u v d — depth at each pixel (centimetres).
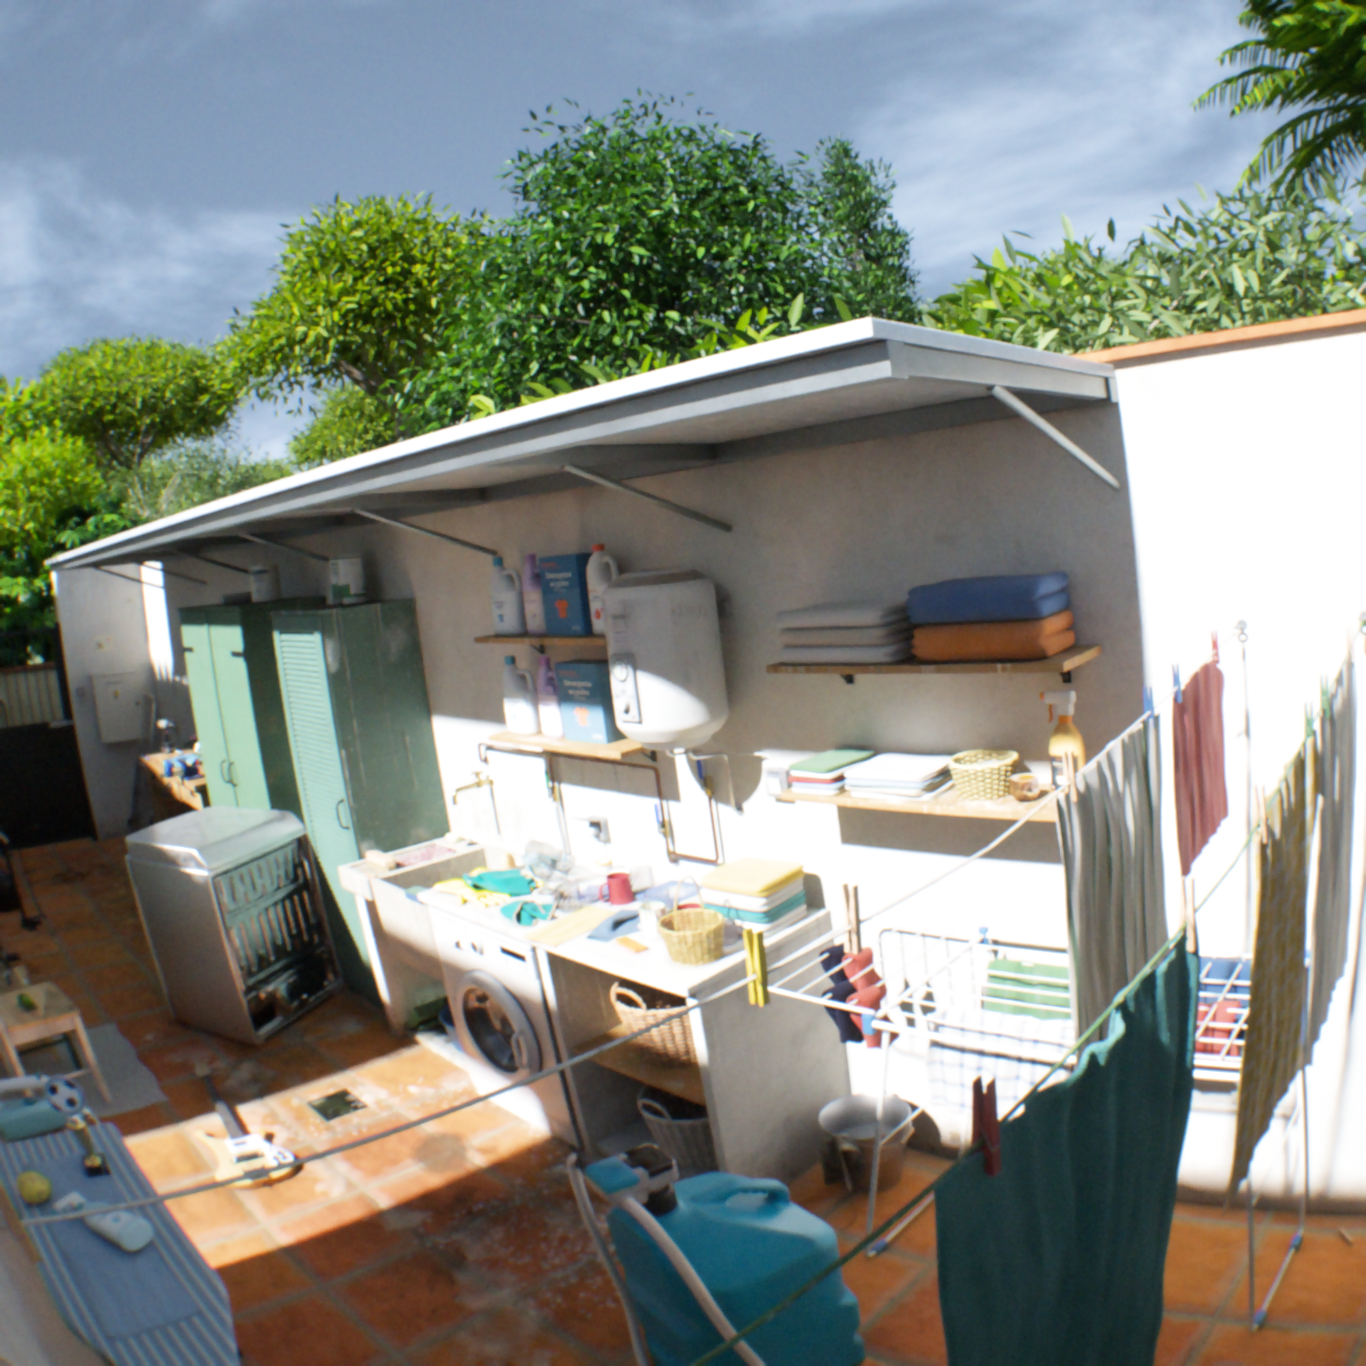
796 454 292.5
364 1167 265.9
